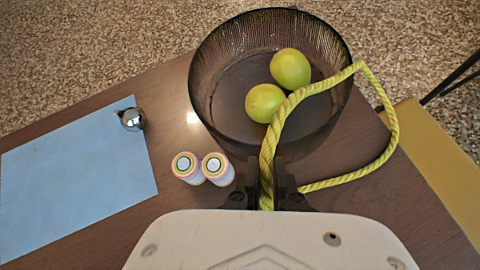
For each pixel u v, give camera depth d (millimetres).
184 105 440
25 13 1918
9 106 1549
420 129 635
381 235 83
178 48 1507
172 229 90
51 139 457
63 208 399
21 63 1691
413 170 339
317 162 364
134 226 369
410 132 636
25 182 430
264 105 333
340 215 93
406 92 1168
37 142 460
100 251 363
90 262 359
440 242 301
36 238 386
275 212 96
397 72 1216
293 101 186
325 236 82
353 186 343
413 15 1331
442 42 1241
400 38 1288
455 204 557
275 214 94
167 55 1499
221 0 1612
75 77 1553
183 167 330
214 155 331
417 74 1195
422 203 321
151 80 474
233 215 95
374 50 1285
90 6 1813
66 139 452
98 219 382
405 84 1185
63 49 1675
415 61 1223
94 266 356
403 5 1367
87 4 1828
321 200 343
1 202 422
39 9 1906
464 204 554
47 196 412
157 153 411
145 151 416
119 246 361
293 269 71
